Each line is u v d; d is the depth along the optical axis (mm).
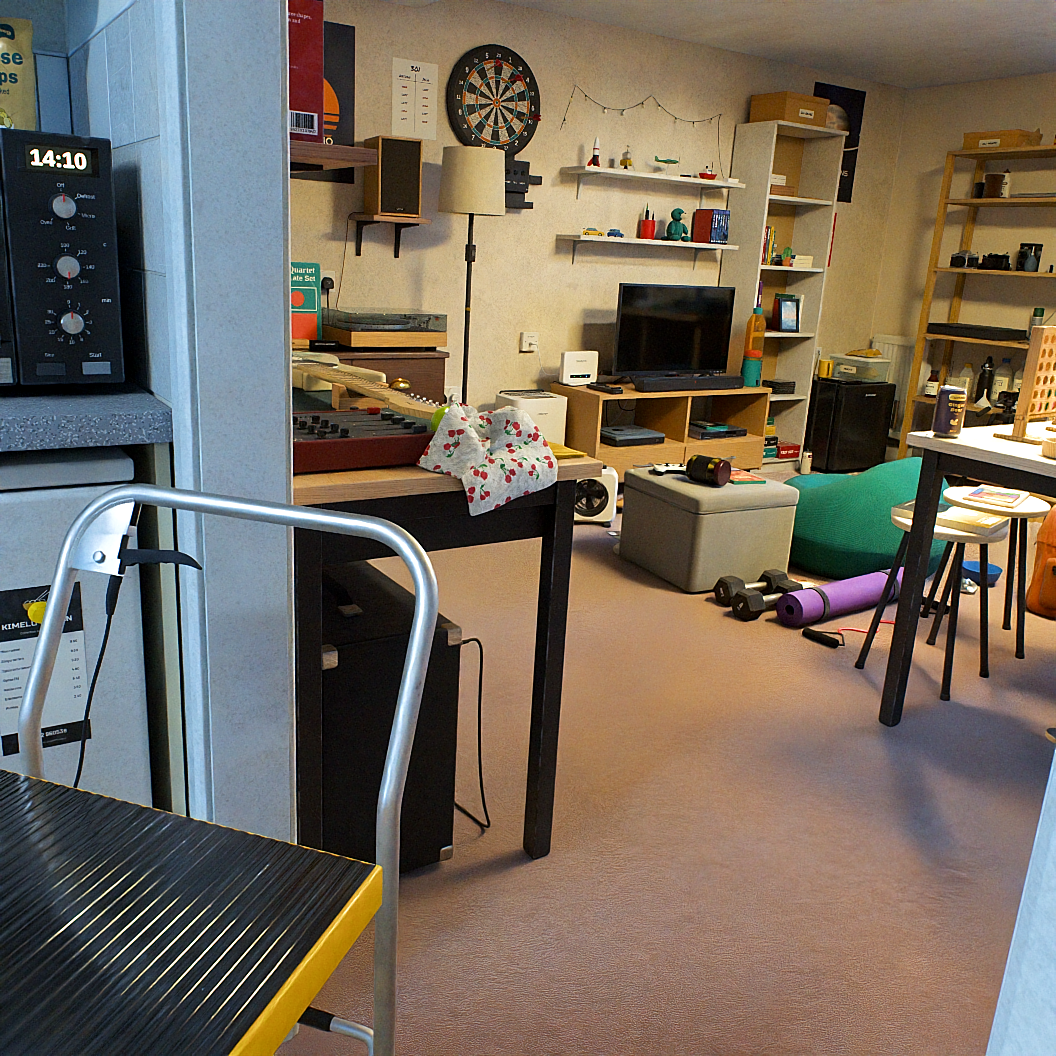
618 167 4681
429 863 1781
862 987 1563
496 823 1953
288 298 1125
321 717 1509
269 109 1055
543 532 1687
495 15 4150
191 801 1267
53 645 971
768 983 1561
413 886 1748
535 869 1814
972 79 5238
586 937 1642
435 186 4204
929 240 5583
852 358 5459
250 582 1185
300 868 764
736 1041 1442
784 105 4771
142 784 1273
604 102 4547
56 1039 592
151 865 758
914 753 2334
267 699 1238
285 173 1086
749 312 5030
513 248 4488
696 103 4830
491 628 2958
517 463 1541
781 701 2573
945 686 2628
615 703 2508
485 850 1863
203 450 1112
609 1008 1491
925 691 2683
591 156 4585
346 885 748
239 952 671
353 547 1496
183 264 1055
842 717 2502
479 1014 1465
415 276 4263
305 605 1443
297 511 922
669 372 4771
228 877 749
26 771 970
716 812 2038
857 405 5321
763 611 3232
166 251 1081
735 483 3431
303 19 1272
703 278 5147
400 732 854
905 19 4072
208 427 1109
